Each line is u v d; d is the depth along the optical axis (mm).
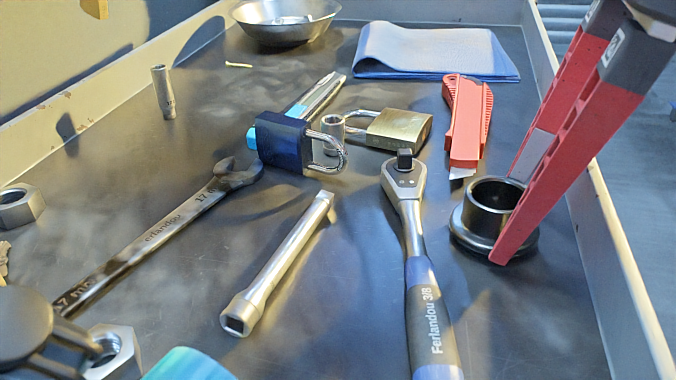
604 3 253
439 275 285
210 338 252
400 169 346
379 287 278
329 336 250
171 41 580
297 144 362
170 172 388
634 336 210
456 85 470
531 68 552
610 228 256
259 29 605
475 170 358
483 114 416
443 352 217
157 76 442
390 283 280
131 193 364
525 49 606
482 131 391
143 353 245
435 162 389
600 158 1972
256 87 528
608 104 204
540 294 270
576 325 252
